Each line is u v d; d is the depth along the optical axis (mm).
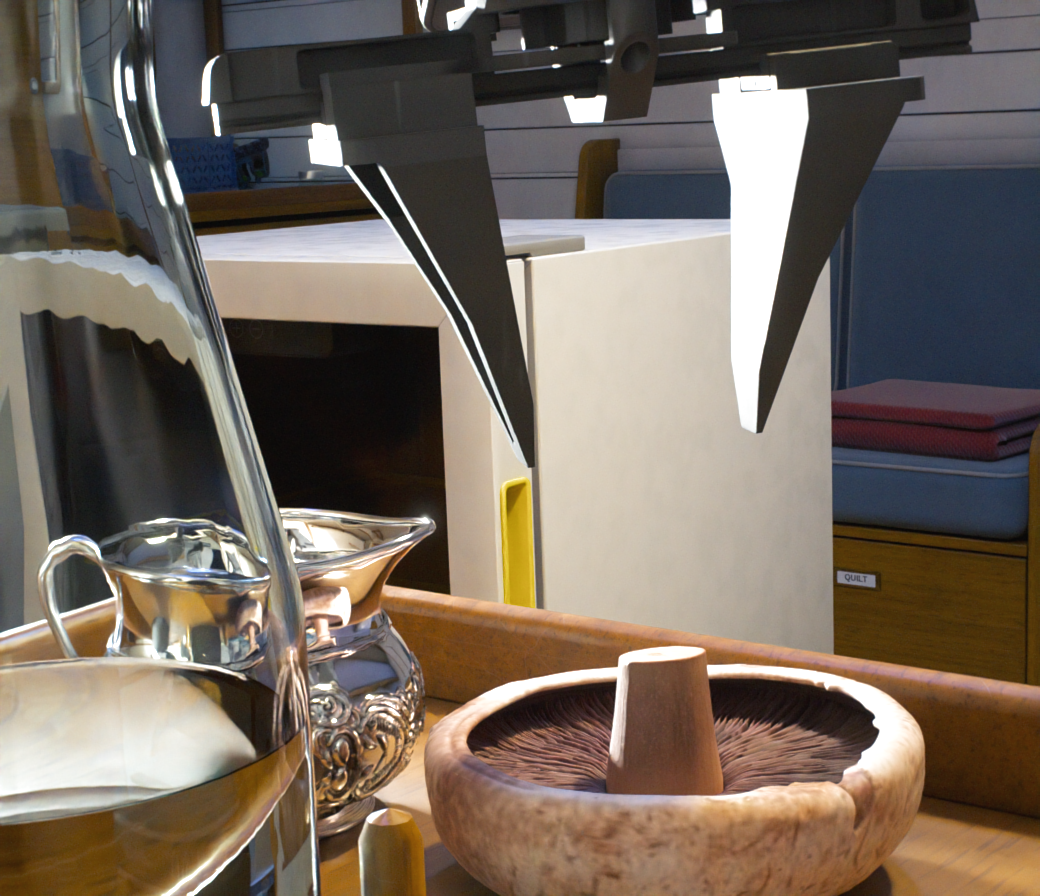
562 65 433
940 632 2650
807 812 397
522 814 401
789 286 416
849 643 2741
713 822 389
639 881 392
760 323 424
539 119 3599
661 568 1360
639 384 1320
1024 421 2669
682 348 1362
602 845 392
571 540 1267
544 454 1235
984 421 2593
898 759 420
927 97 3116
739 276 438
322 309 1258
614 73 394
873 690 462
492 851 410
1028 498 2541
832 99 398
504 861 407
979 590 2604
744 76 419
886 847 419
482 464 1198
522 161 3639
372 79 382
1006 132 3043
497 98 408
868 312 3129
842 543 2723
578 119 424
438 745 439
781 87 413
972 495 2575
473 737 466
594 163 3434
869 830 410
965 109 3079
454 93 385
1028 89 3010
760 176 425
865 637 2724
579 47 398
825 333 1534
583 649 564
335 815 492
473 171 384
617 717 443
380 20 3799
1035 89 3004
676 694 434
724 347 1408
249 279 1294
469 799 413
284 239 1526
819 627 1562
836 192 407
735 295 440
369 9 3812
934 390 2830
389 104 383
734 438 1430
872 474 2666
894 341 3097
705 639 542
